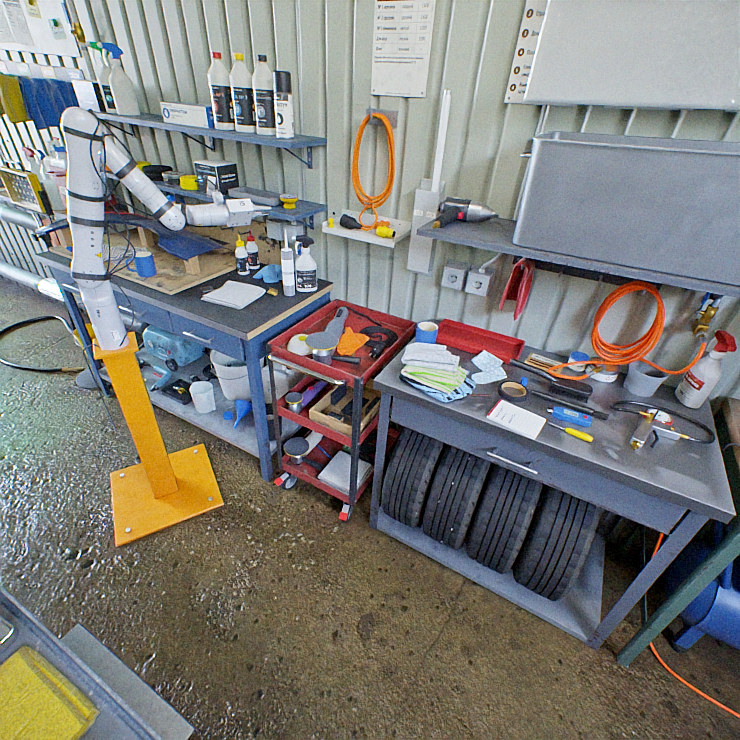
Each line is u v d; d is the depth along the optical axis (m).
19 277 3.306
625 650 1.470
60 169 2.160
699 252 0.997
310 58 1.529
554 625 1.590
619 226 1.046
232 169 1.807
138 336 3.166
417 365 1.384
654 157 0.948
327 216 1.814
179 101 1.929
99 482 2.035
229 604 1.595
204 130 1.623
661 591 1.733
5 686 0.661
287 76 1.435
